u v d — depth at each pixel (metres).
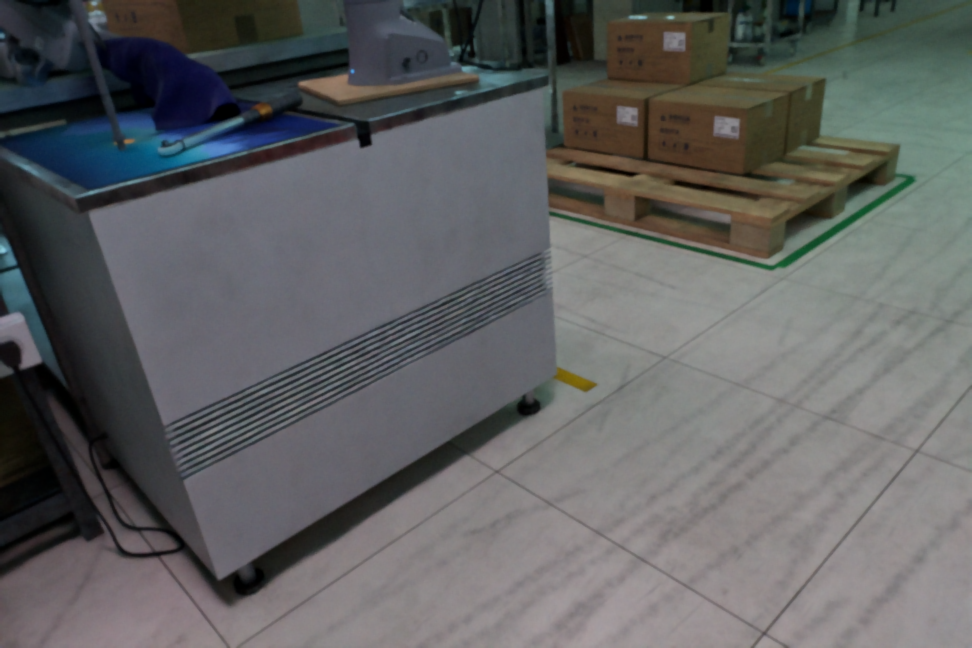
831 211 2.620
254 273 1.107
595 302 2.211
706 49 3.080
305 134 1.109
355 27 1.354
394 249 1.274
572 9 6.265
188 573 1.369
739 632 1.153
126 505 1.560
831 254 2.366
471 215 1.374
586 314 2.147
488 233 1.418
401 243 1.280
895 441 1.525
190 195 1.008
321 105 1.310
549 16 3.506
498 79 1.388
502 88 1.336
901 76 4.618
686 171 2.809
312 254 1.165
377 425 1.365
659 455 1.552
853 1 6.748
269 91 1.499
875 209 2.676
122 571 1.389
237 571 1.363
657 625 1.178
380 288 1.277
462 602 1.253
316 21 7.524
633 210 2.699
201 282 1.054
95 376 1.346
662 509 1.409
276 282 1.136
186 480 1.129
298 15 1.753
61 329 1.428
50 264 1.252
